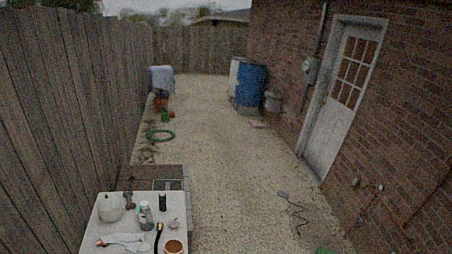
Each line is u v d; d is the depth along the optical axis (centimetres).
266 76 343.2
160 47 621.8
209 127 353.9
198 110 412.0
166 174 217.9
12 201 70.2
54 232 101.7
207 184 251.7
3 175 63.6
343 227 201.8
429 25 47.7
